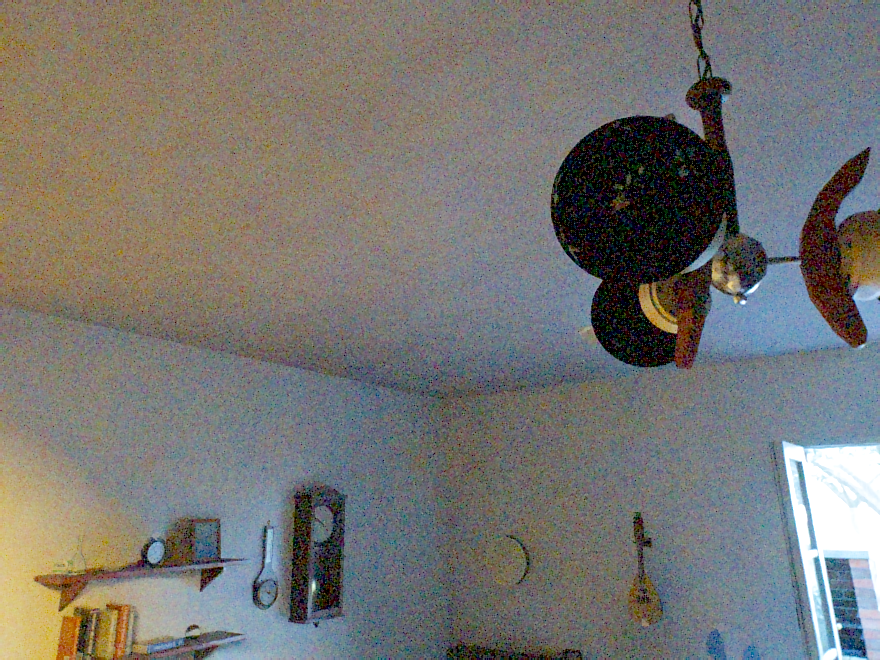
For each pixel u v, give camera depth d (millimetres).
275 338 3220
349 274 2356
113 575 2598
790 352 3721
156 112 1384
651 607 3746
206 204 1800
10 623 2471
